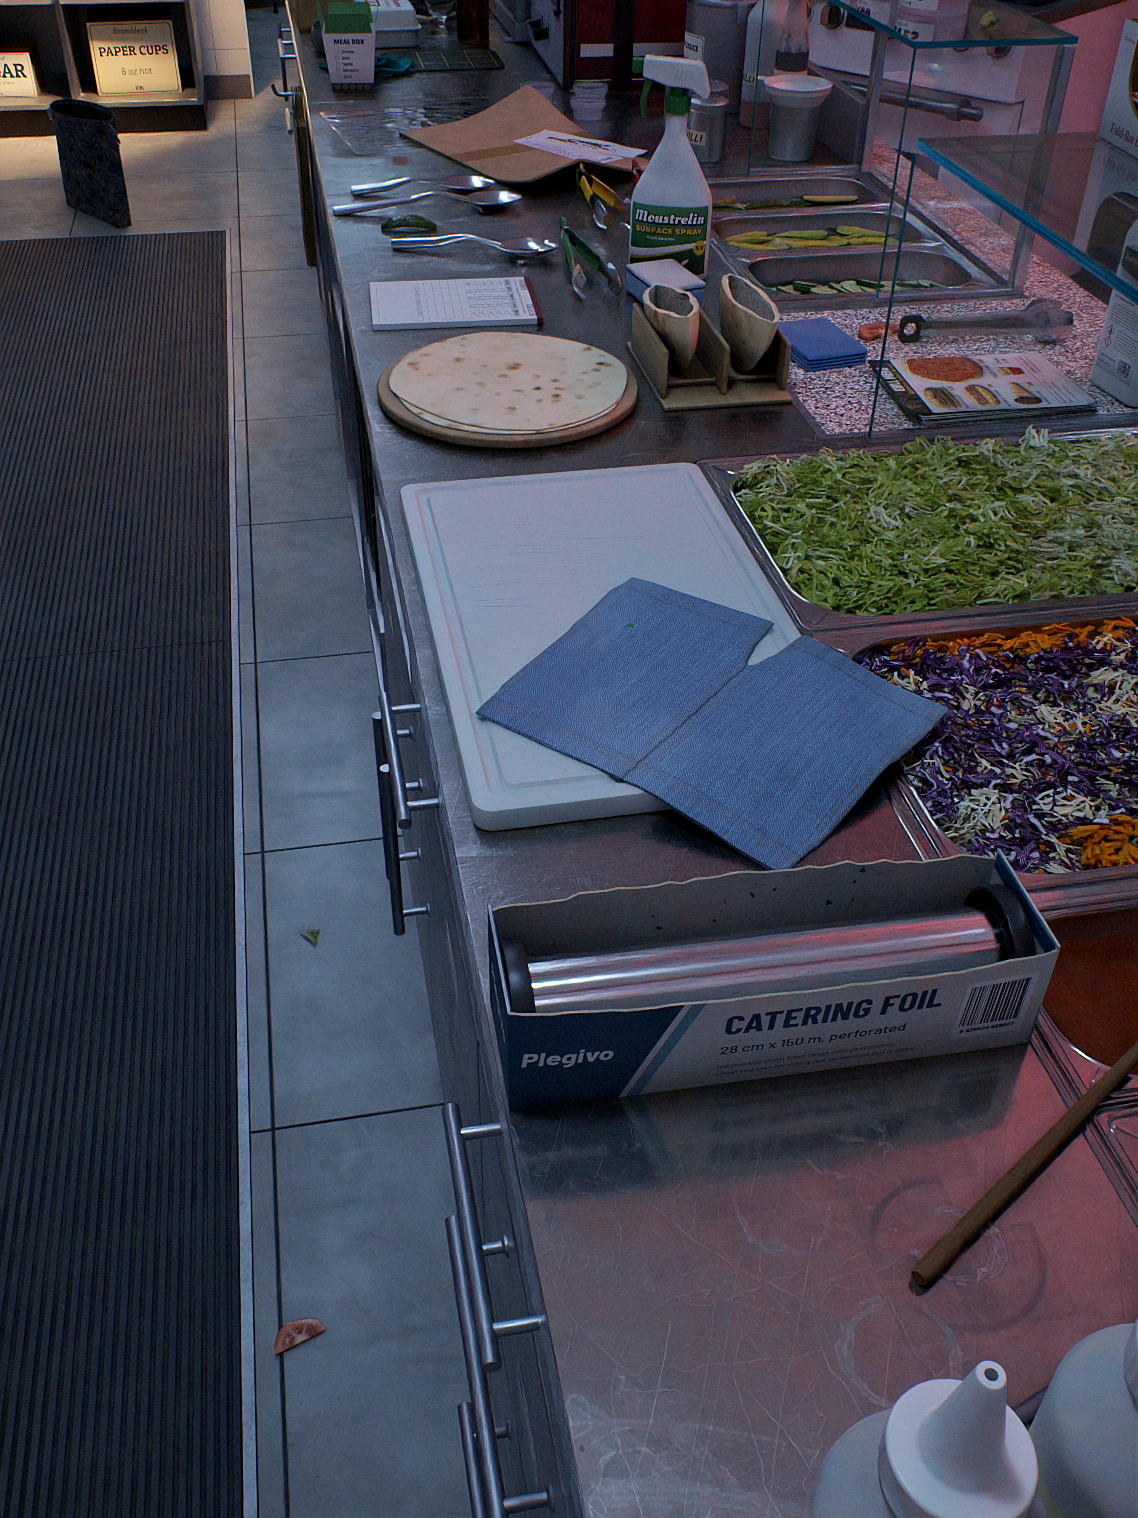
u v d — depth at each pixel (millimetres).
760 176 2250
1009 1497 415
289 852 2301
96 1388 1587
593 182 2158
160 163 5393
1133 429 1521
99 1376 1600
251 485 3315
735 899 852
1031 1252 731
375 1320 1656
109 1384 1590
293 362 3895
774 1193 757
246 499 3260
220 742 2531
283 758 2497
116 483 3316
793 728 1049
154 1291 1684
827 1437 653
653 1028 764
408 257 1929
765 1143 782
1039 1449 497
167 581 2970
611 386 1551
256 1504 1490
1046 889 948
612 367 1593
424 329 1723
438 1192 1796
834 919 873
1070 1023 886
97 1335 1636
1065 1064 828
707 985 795
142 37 5582
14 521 3166
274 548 3083
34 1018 2014
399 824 1143
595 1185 759
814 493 1386
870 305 1808
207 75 6108
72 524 3159
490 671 1108
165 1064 1955
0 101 5586
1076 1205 754
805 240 2069
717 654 1126
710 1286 713
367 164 2279
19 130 5638
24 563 3021
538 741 1034
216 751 2514
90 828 2341
